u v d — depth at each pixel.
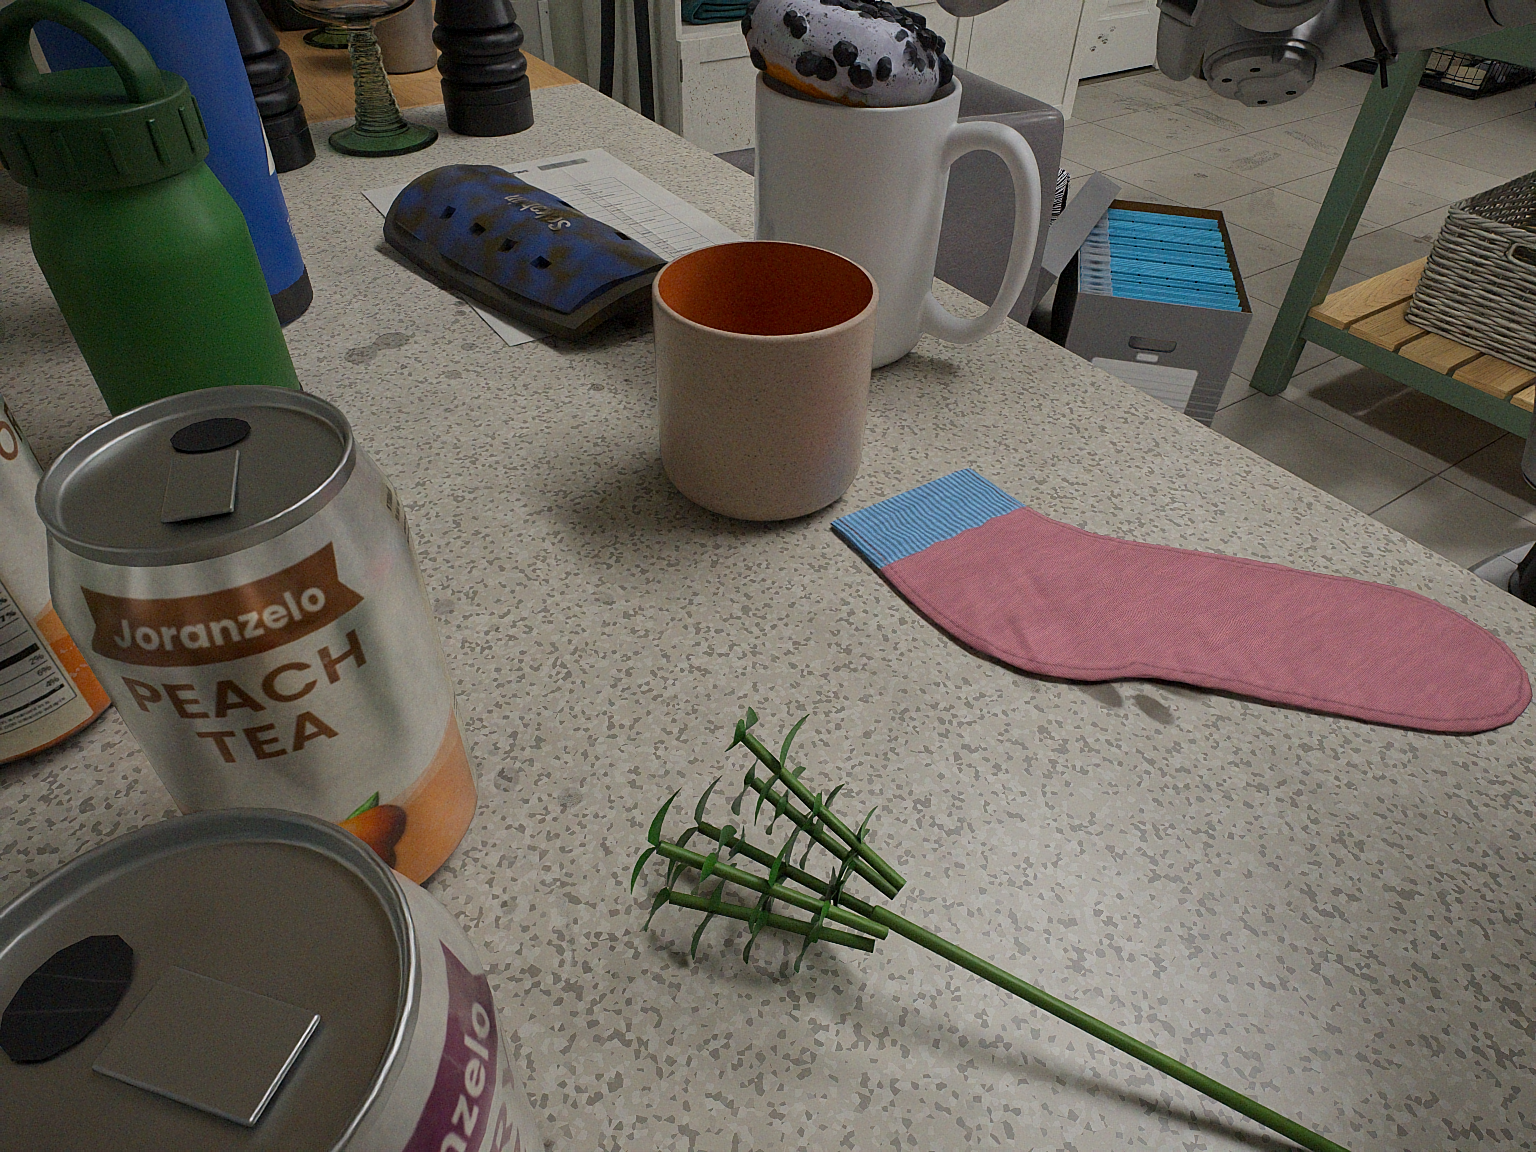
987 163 1.394
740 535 0.363
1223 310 1.895
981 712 0.300
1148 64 4.367
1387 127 1.844
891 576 0.344
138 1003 0.109
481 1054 0.120
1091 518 0.376
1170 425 0.428
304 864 0.124
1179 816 0.273
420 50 0.813
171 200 0.324
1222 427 2.127
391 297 0.505
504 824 0.266
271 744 0.191
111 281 0.323
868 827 0.268
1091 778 0.282
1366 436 2.111
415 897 0.126
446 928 0.128
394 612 0.199
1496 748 0.294
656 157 0.676
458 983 0.121
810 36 0.364
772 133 0.396
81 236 0.317
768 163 0.406
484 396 0.433
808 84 0.374
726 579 0.344
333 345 0.465
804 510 0.360
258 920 0.118
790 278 0.376
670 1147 0.207
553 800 0.272
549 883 0.253
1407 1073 0.222
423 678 0.216
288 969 0.113
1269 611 0.334
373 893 0.121
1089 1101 0.216
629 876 0.255
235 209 0.351
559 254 0.480
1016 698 0.305
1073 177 3.302
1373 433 2.121
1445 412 2.194
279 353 0.379
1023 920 0.248
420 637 0.212
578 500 0.377
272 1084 0.102
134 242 0.320
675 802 0.273
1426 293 1.992
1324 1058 0.224
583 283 0.463
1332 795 0.279
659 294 0.332
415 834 0.231
